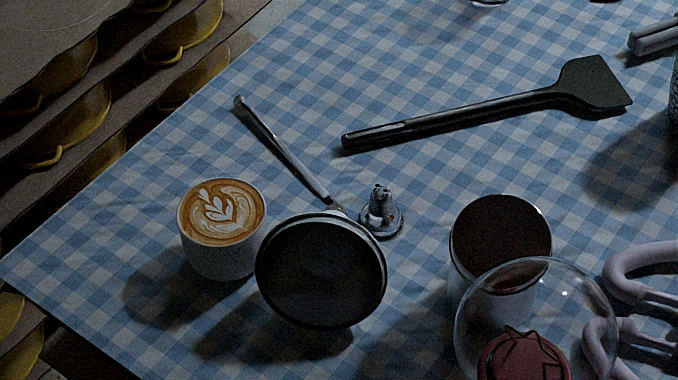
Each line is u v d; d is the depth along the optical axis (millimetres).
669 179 1006
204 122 1071
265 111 1080
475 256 816
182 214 900
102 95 1600
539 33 1157
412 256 947
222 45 1824
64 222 982
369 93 1096
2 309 1610
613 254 945
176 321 903
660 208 981
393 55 1137
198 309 912
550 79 1106
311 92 1099
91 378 999
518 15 1180
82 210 992
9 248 1594
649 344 865
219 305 914
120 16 1608
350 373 865
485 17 1178
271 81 1112
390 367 868
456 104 1082
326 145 1045
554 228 967
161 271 941
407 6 1194
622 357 871
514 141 1044
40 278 938
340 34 1162
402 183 1008
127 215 987
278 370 868
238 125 1067
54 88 1482
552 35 1155
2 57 1371
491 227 824
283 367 870
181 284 931
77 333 919
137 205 995
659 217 973
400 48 1144
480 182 1007
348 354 878
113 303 918
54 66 1459
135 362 876
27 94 1466
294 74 1118
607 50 1136
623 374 835
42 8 1440
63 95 1488
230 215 899
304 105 1085
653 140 1042
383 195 935
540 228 820
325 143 1047
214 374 867
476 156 1031
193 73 1779
